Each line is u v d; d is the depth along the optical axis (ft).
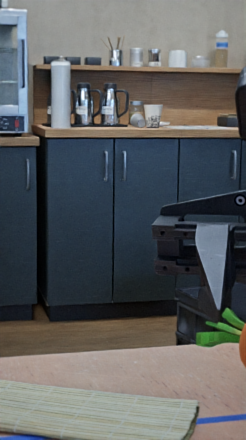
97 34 12.710
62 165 11.185
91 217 11.416
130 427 2.553
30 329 11.341
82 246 11.459
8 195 11.240
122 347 10.576
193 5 13.000
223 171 11.776
